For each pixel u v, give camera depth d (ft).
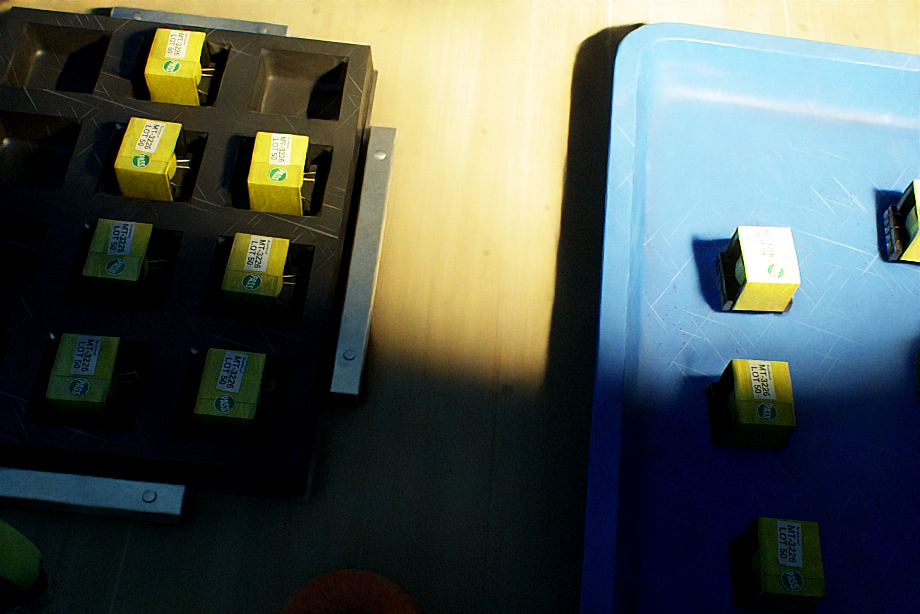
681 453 1.711
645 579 1.605
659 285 1.868
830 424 1.753
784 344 1.824
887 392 1.790
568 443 1.716
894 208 1.922
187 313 1.705
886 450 1.736
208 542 1.600
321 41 2.012
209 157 1.861
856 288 1.890
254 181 1.785
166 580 1.568
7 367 1.639
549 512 1.656
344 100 1.944
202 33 1.943
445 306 1.829
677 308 1.847
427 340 1.794
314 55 1.997
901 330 1.852
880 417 1.765
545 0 2.208
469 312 1.826
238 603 1.557
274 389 1.672
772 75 2.057
